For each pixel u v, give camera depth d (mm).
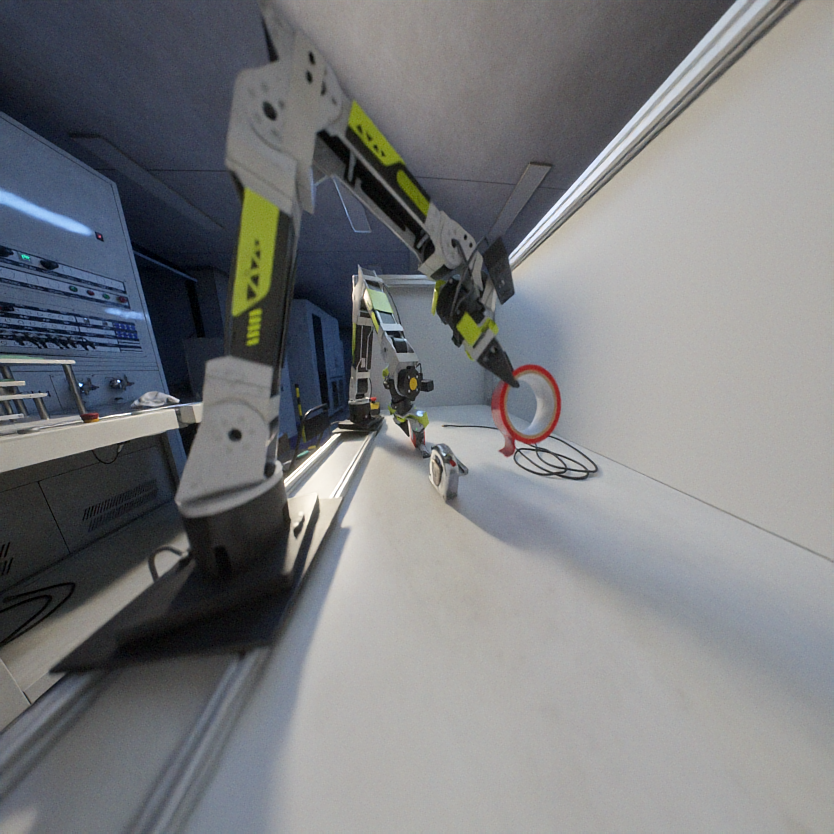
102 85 1009
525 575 223
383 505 351
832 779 101
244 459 191
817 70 210
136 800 104
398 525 305
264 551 207
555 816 99
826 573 202
